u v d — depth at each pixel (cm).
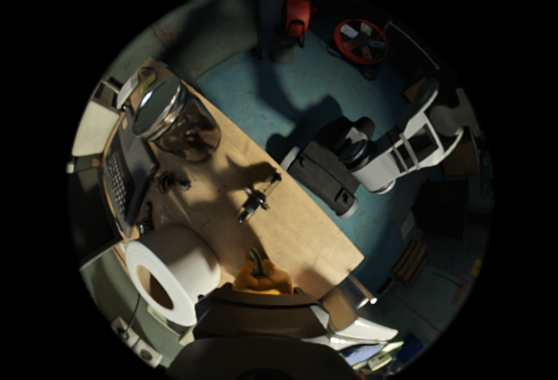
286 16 41.8
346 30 50.1
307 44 93.5
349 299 20.7
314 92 95.4
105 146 15.8
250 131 93.2
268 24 75.8
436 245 76.1
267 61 91.8
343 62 96.7
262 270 16.2
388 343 14.3
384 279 104.7
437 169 110.0
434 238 85.0
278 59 86.7
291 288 14.2
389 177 31.1
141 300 16.3
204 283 13.7
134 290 16.6
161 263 9.2
